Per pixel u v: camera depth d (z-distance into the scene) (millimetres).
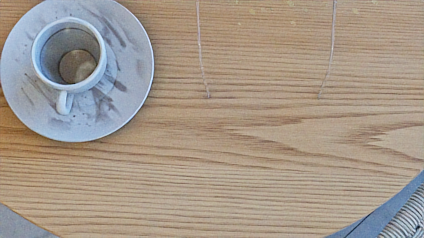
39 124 703
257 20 736
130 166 711
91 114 710
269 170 710
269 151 713
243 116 719
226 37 733
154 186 708
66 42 707
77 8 725
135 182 708
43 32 672
